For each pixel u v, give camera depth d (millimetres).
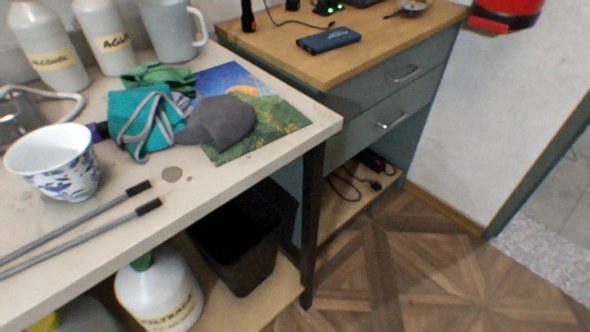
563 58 802
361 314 1055
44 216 376
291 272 985
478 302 1083
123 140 445
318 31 768
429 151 1254
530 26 729
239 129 453
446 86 1072
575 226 1300
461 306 1072
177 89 527
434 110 1150
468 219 1255
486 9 733
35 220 372
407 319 1043
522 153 989
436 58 938
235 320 884
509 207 1110
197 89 575
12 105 542
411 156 1294
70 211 381
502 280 1137
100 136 466
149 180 417
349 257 1205
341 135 787
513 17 709
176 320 792
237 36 750
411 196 1419
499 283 1130
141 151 445
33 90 528
